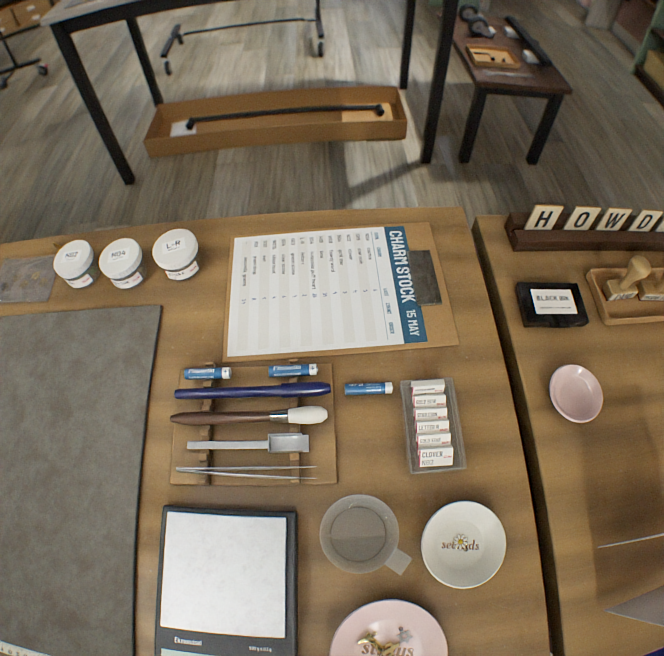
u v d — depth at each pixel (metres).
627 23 2.616
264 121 2.042
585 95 2.225
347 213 0.499
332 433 0.365
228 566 0.289
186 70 2.399
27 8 3.105
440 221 0.491
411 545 0.319
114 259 0.428
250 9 2.906
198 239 0.486
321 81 2.240
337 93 2.046
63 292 0.454
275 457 0.355
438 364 0.400
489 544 0.309
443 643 0.264
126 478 0.343
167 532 0.301
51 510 0.325
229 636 0.266
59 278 0.465
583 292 0.437
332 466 0.350
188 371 0.375
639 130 2.061
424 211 0.499
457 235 0.479
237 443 0.349
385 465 0.354
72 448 0.356
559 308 0.412
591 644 0.261
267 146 1.939
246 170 1.855
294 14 2.801
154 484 0.347
